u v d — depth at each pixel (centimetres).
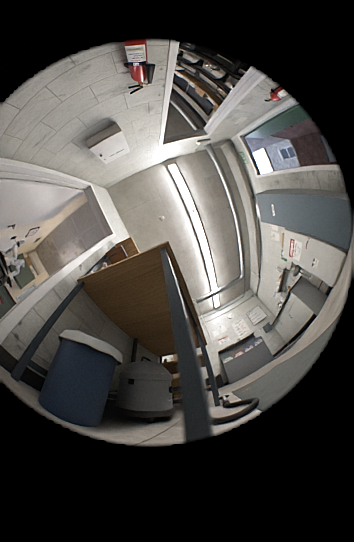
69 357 19.9
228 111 57.2
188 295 77.9
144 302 80.3
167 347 106.4
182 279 73.6
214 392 20.2
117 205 255.8
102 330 73.0
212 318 321.7
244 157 150.0
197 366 9.5
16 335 14.5
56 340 34.3
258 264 251.4
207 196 243.8
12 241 124.8
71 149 71.2
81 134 60.0
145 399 18.3
